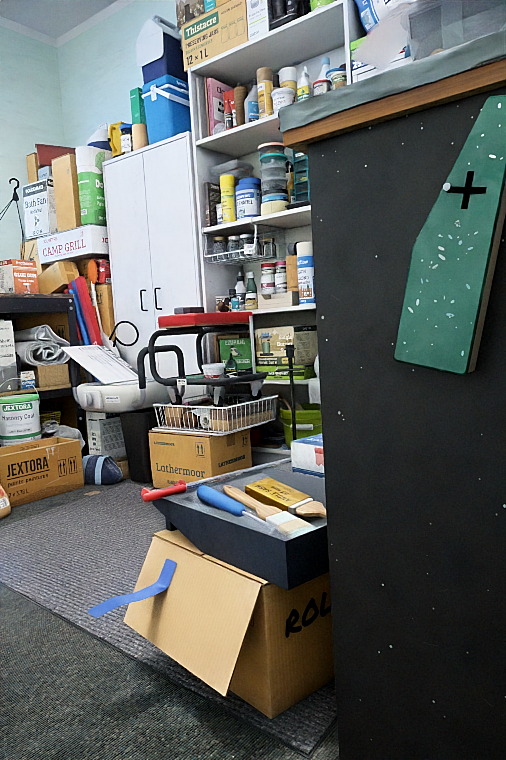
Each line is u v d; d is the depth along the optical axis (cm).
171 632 97.1
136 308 282.3
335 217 70.0
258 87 229.1
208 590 95.0
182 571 101.6
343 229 69.5
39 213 309.3
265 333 239.0
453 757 67.8
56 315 300.3
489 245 56.2
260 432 263.5
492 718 64.4
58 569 153.1
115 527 184.5
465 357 58.7
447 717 67.7
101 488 236.0
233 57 237.7
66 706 96.1
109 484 239.8
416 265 60.9
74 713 94.1
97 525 187.6
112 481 239.5
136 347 285.3
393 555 69.9
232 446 221.0
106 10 318.1
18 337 282.8
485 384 61.2
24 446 238.1
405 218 64.6
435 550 66.5
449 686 67.2
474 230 56.9
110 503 211.8
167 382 226.4
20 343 278.5
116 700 96.9
